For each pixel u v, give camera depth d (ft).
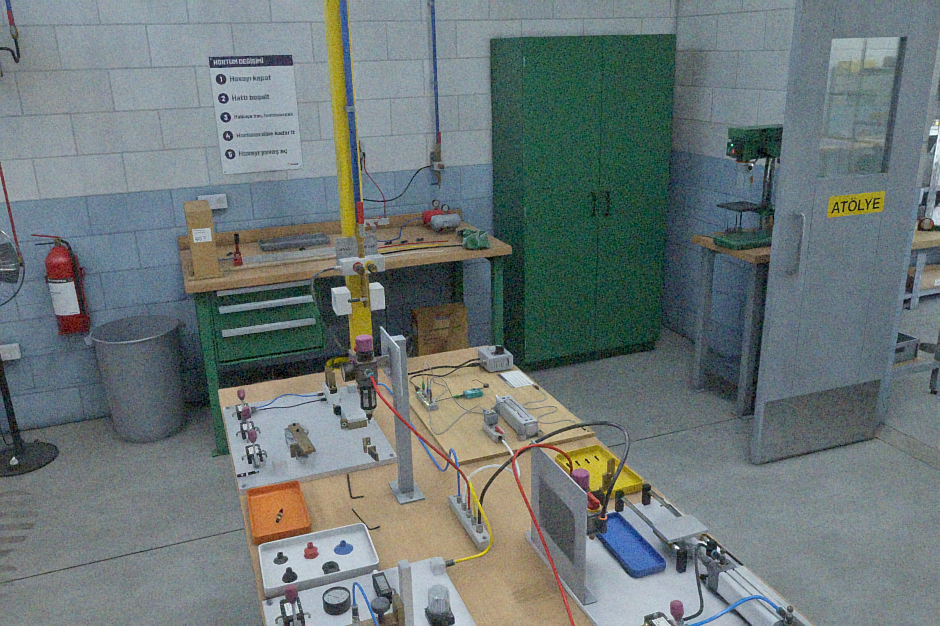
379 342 15.511
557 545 4.855
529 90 13.554
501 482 6.038
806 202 10.646
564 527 4.717
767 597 4.389
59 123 12.399
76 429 13.544
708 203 15.688
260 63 13.205
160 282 13.663
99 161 12.763
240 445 6.612
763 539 10.059
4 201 12.437
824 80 10.155
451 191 15.136
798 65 9.957
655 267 15.619
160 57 12.646
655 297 15.835
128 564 9.894
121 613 9.024
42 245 12.818
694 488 11.253
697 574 4.598
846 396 12.001
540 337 15.112
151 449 12.784
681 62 15.863
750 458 11.881
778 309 11.043
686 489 11.233
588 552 5.111
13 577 9.703
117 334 13.399
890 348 12.533
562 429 5.032
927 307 18.539
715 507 10.779
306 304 12.369
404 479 5.853
